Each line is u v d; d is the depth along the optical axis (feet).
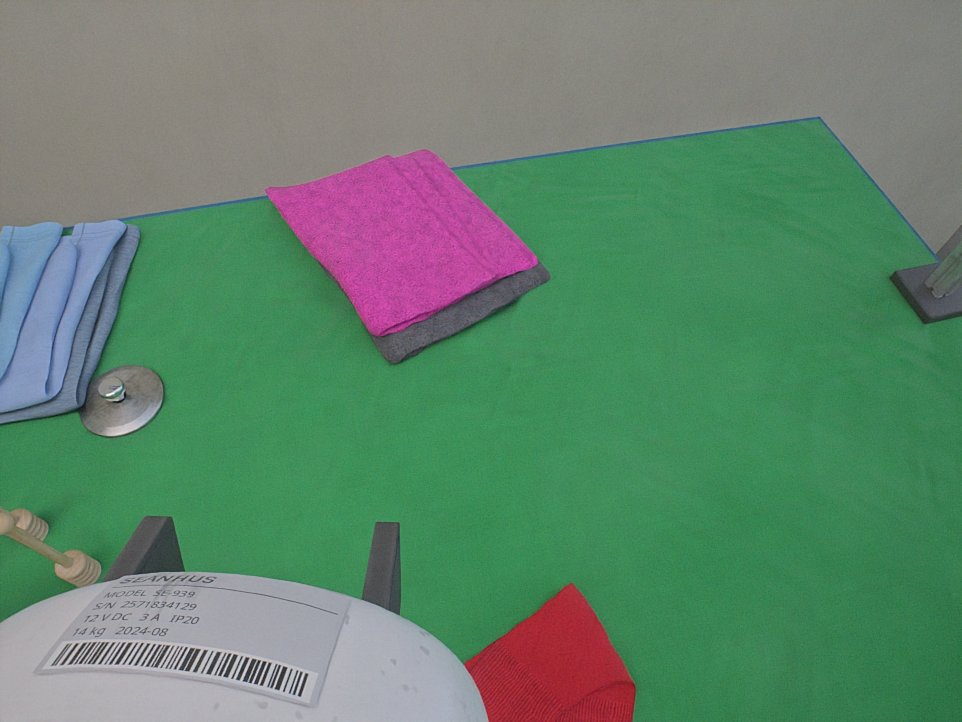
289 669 0.221
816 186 2.289
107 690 0.204
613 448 1.697
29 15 2.107
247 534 1.540
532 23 2.555
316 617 0.246
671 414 1.759
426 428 1.711
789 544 1.570
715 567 1.534
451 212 2.023
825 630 1.461
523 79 2.763
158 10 2.194
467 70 2.666
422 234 1.950
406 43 2.507
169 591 0.245
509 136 3.003
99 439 1.660
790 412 1.774
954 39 3.092
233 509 1.572
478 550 1.538
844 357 1.882
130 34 2.238
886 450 1.719
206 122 2.591
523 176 2.261
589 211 2.176
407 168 2.128
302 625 0.239
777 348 1.892
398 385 1.780
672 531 1.579
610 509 1.605
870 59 3.087
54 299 1.782
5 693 0.207
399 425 1.713
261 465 1.638
